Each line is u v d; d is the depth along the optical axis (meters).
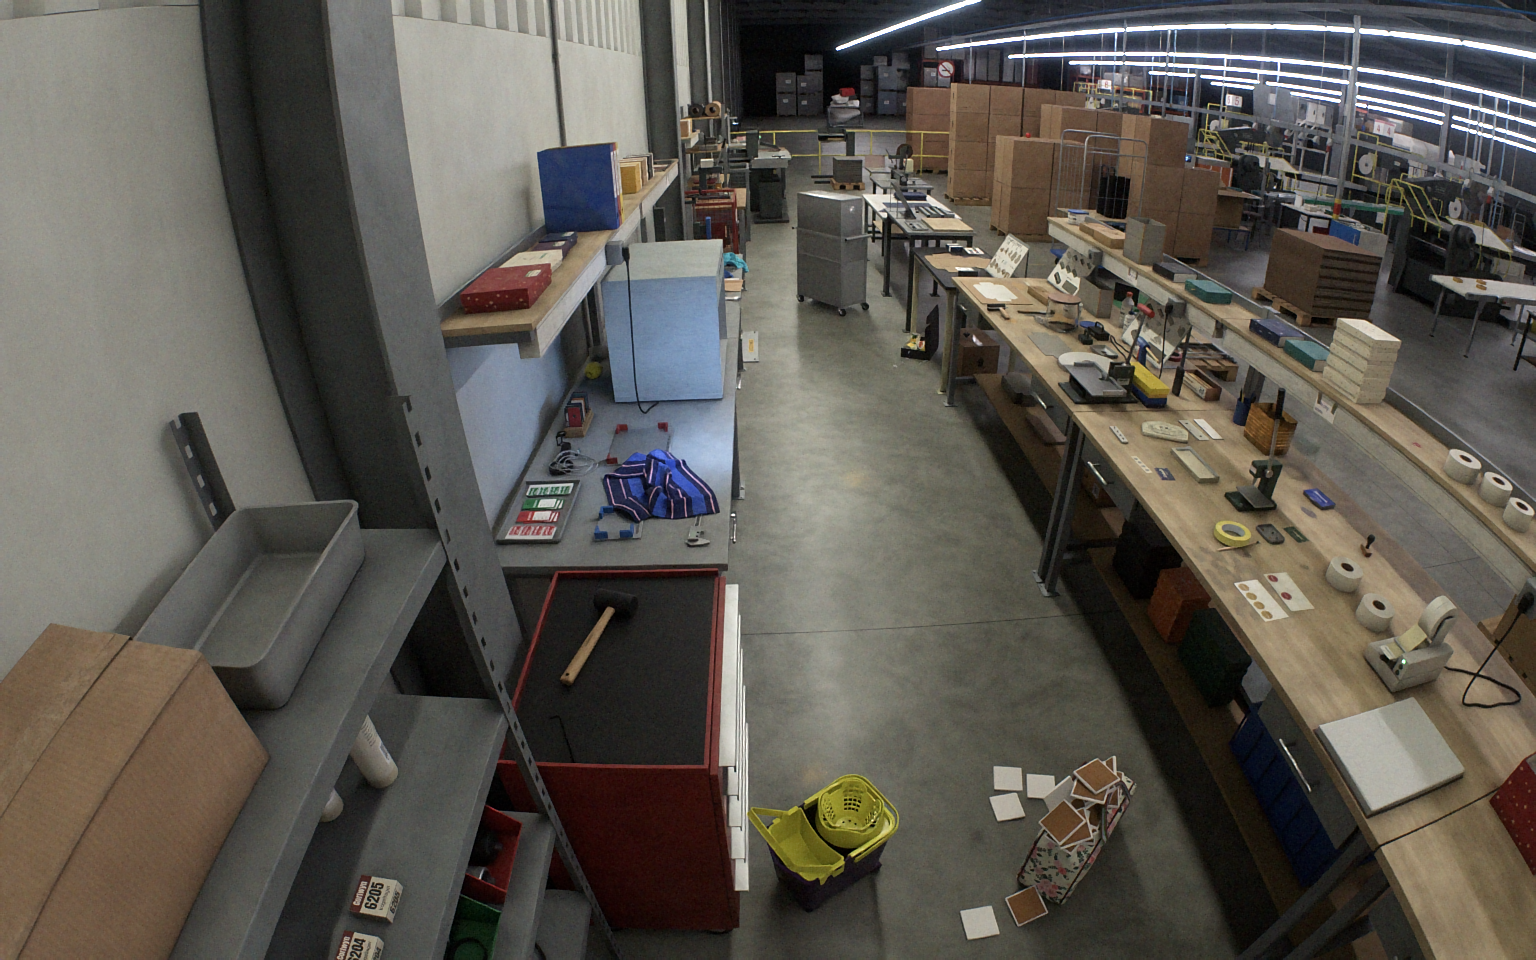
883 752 2.416
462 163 1.897
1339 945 1.469
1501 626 2.232
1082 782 1.774
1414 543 3.184
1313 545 1.886
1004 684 2.661
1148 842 1.975
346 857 0.812
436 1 1.601
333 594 0.756
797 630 2.991
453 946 0.990
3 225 0.484
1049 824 1.763
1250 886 1.751
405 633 0.777
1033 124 11.366
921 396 4.981
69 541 0.620
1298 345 2.140
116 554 0.705
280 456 1.106
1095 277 4.004
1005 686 2.652
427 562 0.852
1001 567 3.302
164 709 0.438
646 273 2.700
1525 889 0.757
